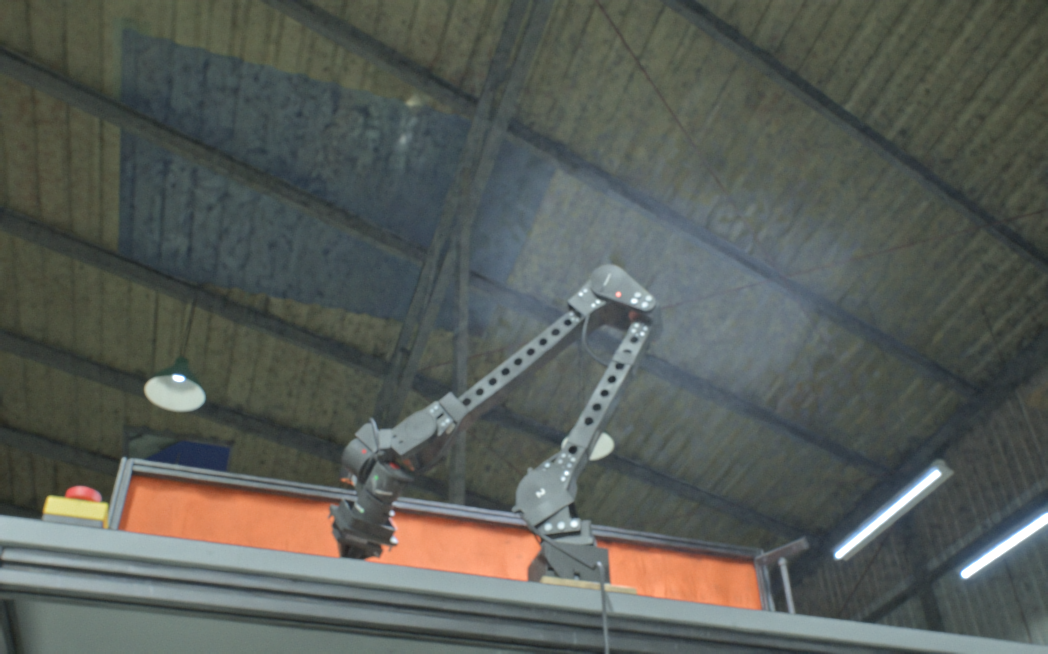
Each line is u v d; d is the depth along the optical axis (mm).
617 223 7089
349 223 6892
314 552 2619
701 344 8150
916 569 9189
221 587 1177
